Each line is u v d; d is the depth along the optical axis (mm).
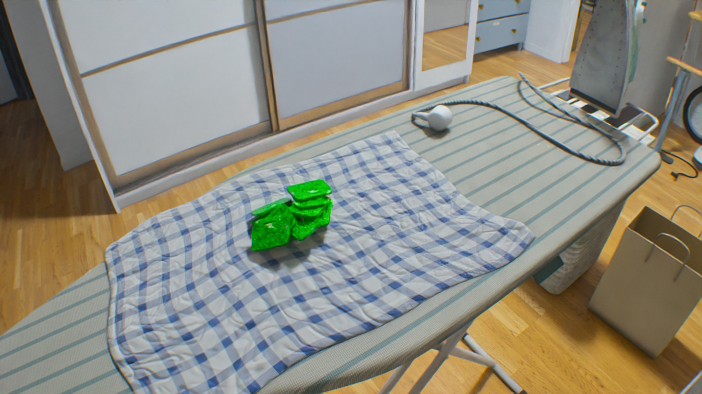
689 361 1204
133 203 1995
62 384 356
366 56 2336
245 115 2156
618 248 1225
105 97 1697
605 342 1314
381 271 464
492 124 699
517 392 1198
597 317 1396
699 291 1017
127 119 1808
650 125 2444
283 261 480
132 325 412
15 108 3098
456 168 606
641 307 1215
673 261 1068
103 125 1753
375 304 430
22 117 2931
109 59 1626
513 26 3137
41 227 1880
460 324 416
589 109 764
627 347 1287
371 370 379
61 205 2011
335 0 2046
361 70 2369
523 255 472
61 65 1462
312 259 481
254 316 423
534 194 555
